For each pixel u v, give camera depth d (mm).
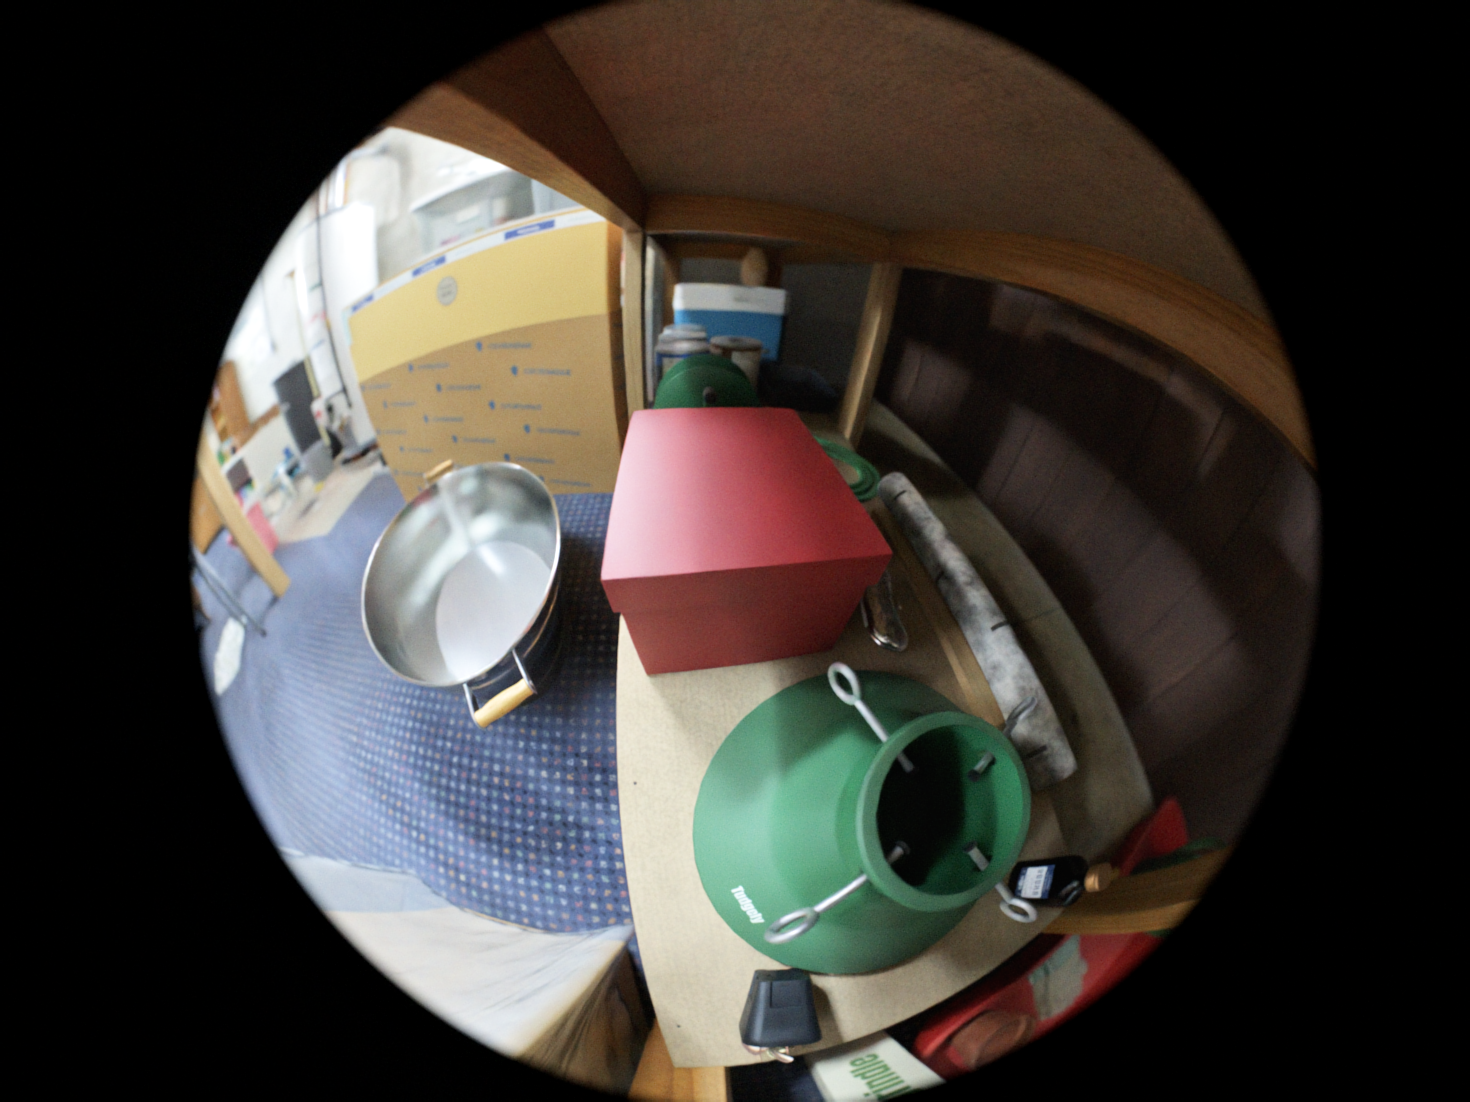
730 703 366
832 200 387
